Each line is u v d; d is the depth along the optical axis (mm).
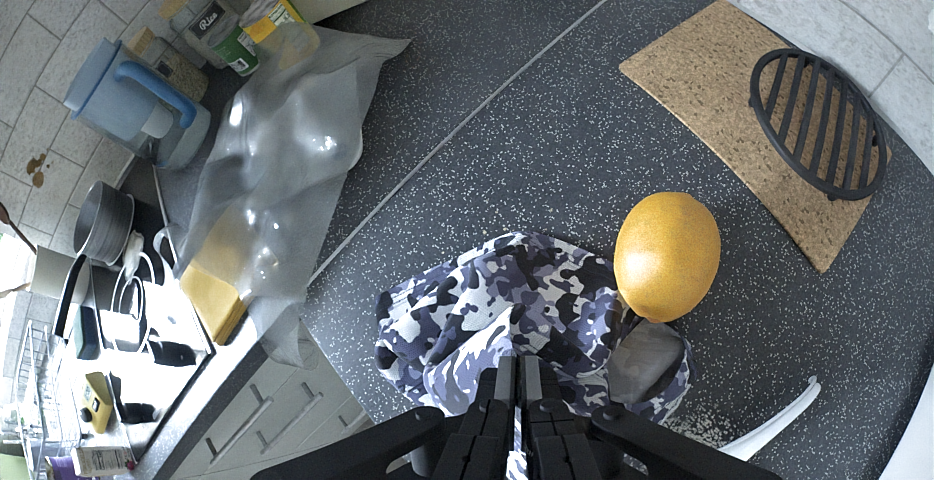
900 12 130
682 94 297
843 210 221
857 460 155
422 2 434
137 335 395
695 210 206
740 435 205
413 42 409
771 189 249
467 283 277
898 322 175
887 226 202
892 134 217
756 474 55
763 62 264
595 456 88
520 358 146
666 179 282
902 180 203
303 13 458
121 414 325
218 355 347
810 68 265
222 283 358
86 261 532
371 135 376
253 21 371
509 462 206
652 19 335
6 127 283
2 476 321
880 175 199
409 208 336
